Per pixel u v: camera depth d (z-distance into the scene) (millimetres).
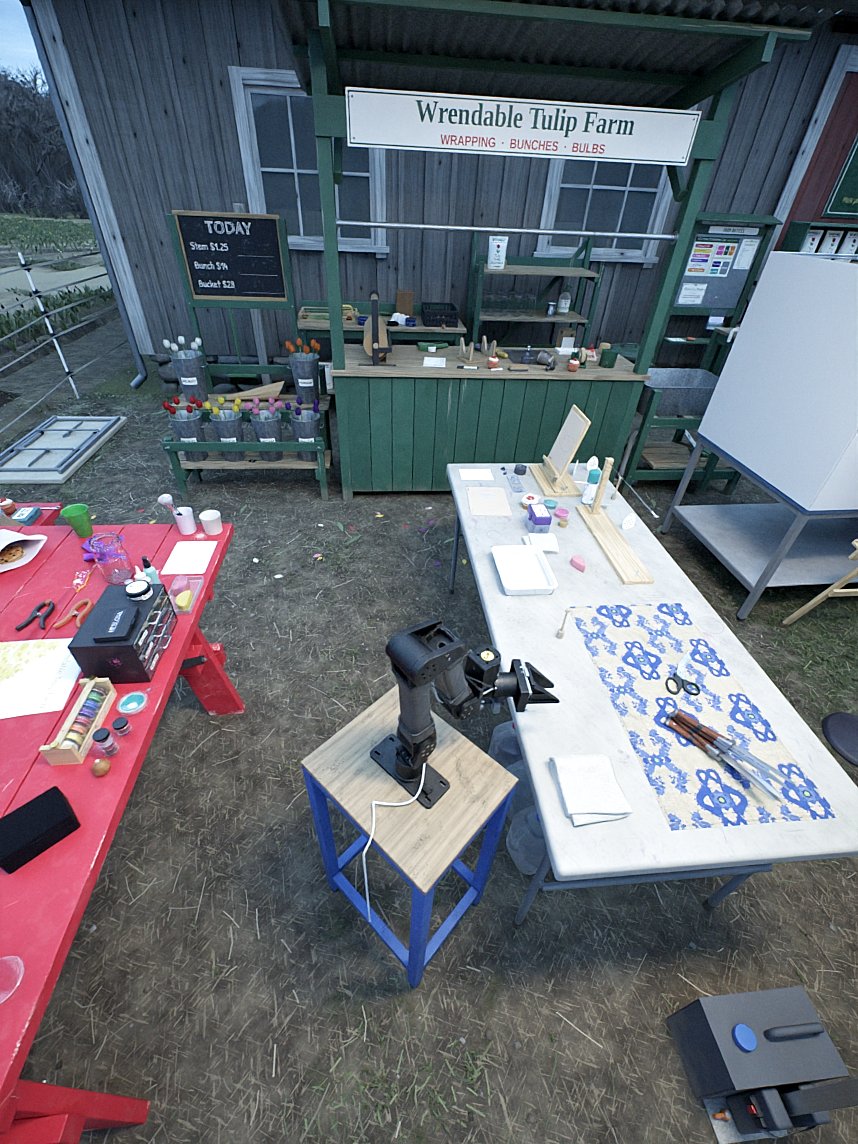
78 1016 1308
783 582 2565
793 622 2663
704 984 1414
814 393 2133
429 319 4275
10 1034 744
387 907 1534
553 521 1978
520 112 2272
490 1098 1217
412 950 1170
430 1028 1317
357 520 3297
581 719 1234
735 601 2785
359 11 2021
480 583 1652
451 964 1427
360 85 2726
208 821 1717
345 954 1436
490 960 1439
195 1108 1187
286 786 1828
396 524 3278
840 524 3061
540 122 2300
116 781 1061
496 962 1435
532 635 1462
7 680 1257
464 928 1498
